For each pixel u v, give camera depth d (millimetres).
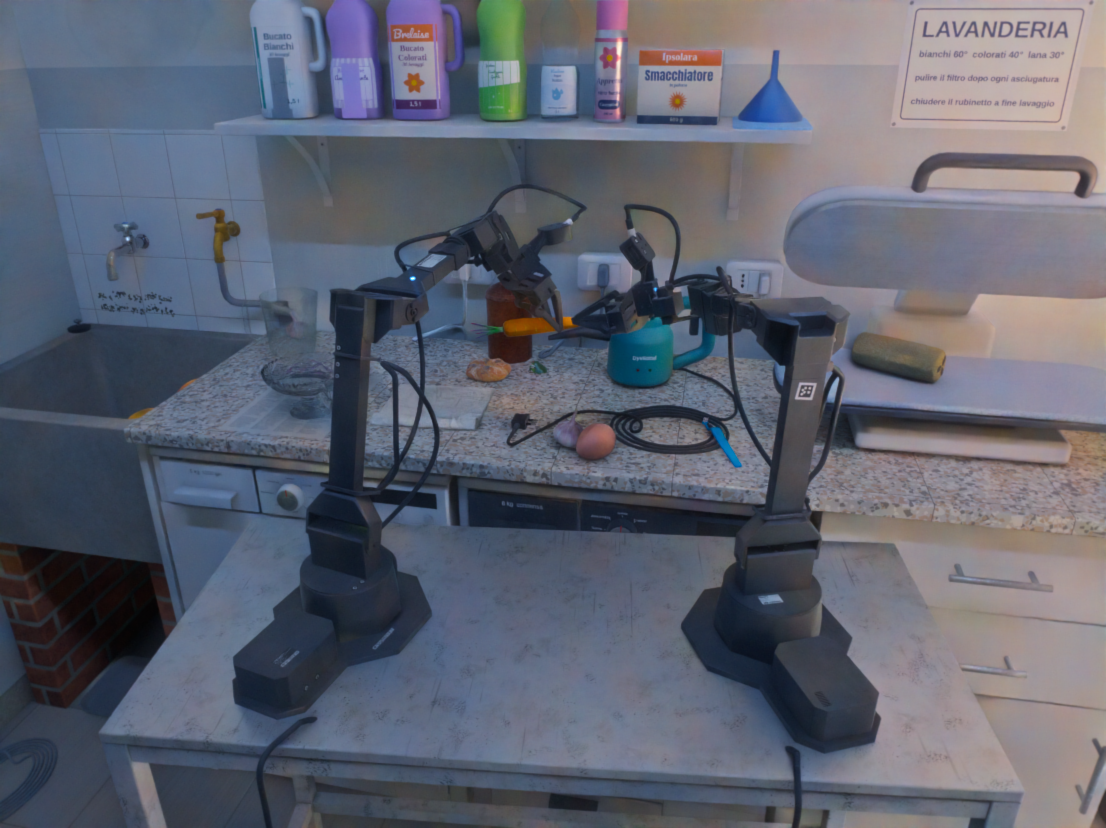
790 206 1751
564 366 1826
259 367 1839
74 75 1972
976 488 1332
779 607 1036
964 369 1493
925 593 1377
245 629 1133
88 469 1708
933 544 1339
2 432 1718
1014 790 879
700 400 1655
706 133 1503
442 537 1333
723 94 1692
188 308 2155
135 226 2029
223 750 958
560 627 1132
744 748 938
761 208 1765
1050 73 1553
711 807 1670
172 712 995
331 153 1916
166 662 1074
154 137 1983
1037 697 1411
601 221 1848
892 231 1388
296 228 2009
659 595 1193
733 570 1107
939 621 1392
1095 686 1379
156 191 2040
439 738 956
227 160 1968
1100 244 1335
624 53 1570
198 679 1046
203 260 2089
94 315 2226
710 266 1837
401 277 1159
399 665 1067
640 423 1539
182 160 1992
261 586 1220
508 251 1315
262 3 1653
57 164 2067
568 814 1593
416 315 1089
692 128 1517
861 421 1448
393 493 1517
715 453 1451
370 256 1998
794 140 1476
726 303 1115
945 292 1591
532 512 1471
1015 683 1409
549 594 1197
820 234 1425
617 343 1688
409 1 1591
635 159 1779
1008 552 1317
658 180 1787
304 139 1916
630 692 1020
